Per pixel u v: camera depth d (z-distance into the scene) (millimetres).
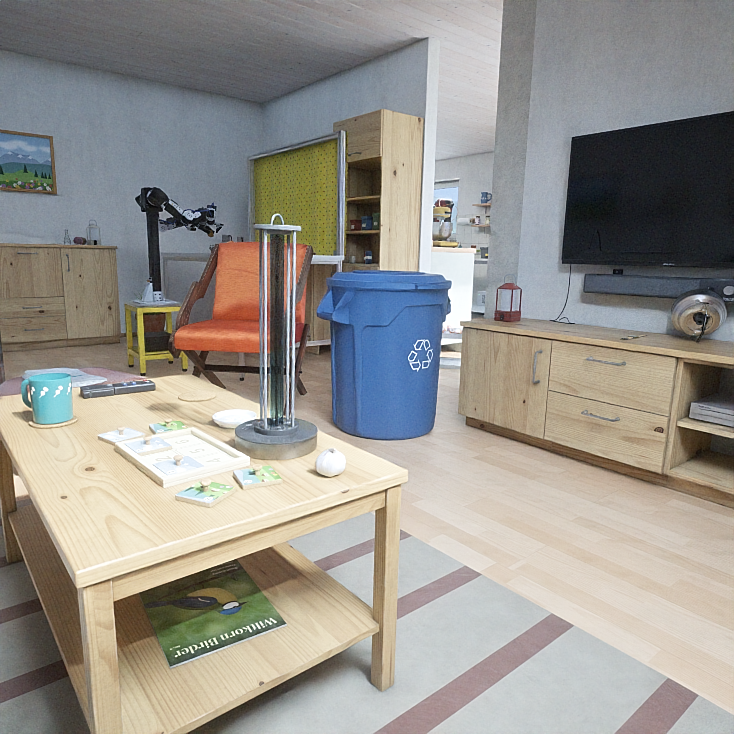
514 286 2612
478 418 2618
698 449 2135
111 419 1242
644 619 1289
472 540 1638
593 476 2142
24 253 4376
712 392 2132
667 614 1309
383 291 2339
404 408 2480
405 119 4053
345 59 4552
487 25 3829
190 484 902
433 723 982
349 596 1112
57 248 4551
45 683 1054
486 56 4419
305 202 4327
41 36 4168
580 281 2611
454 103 5787
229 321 2960
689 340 2122
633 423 2045
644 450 2024
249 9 3651
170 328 4110
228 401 1413
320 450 1072
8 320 4416
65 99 4784
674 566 1517
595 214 2443
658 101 2263
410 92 4243
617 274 2432
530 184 2762
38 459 996
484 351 2548
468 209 8836
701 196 2112
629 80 2342
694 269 2226
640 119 2325
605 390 2116
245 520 787
